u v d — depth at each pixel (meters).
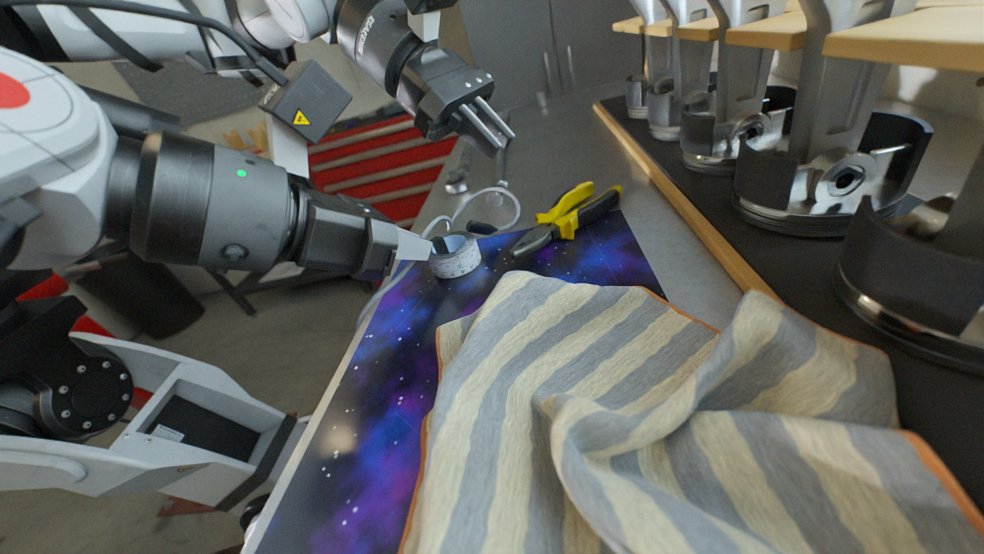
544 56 1.387
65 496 1.485
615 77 1.464
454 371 0.212
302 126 0.240
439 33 1.752
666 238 0.352
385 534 0.193
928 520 0.126
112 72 1.874
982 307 0.166
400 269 0.428
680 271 0.308
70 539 1.313
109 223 0.203
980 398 0.163
